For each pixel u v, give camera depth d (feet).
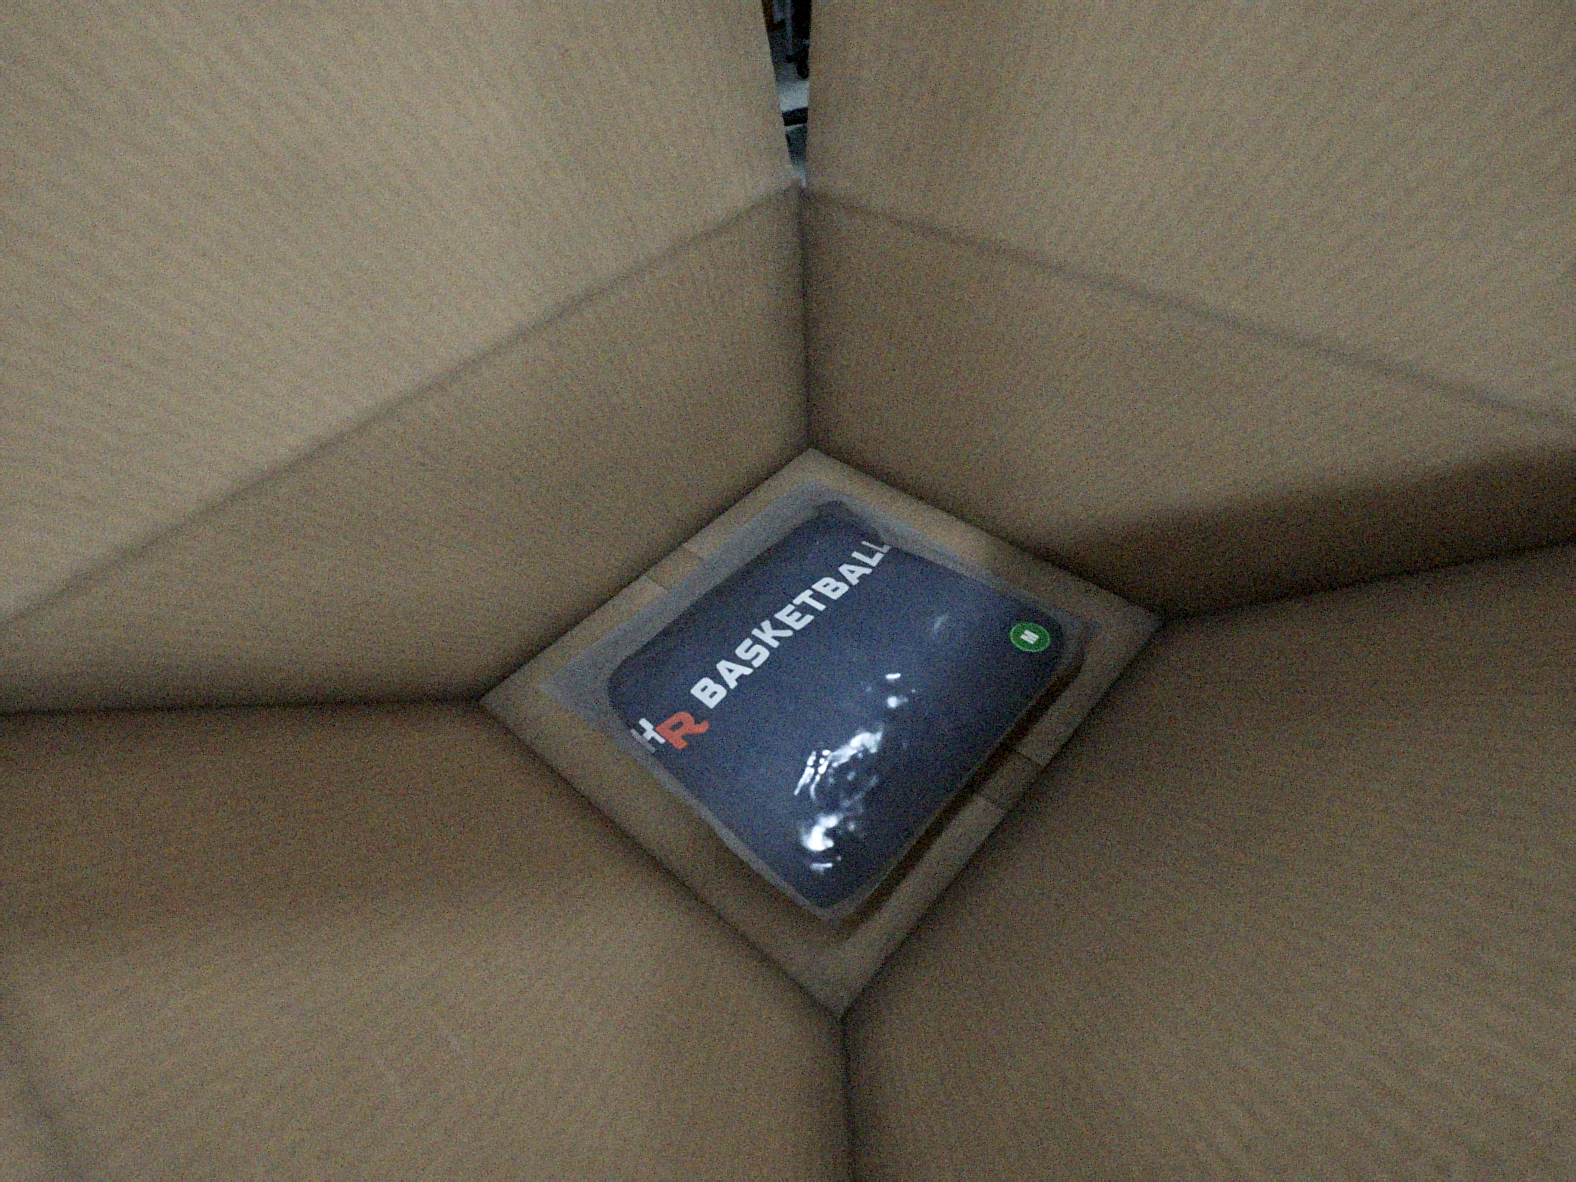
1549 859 0.379
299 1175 0.352
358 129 0.418
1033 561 1.325
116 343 0.403
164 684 0.622
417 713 1.014
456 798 0.841
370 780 0.758
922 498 1.416
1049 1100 0.516
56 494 0.433
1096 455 0.881
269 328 0.458
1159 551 1.013
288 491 0.555
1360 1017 0.388
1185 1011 0.485
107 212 0.362
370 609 0.771
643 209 0.615
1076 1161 0.454
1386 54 0.376
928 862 1.025
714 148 0.626
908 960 0.913
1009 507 1.192
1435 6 0.350
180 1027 0.385
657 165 0.594
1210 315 0.583
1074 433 0.866
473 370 0.603
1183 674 0.977
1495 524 0.603
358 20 0.382
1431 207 0.424
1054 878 0.787
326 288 0.467
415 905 0.606
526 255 0.561
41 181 0.337
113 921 0.419
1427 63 0.370
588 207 0.572
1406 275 0.465
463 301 0.548
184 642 0.600
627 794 1.117
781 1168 0.578
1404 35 0.365
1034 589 1.287
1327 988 0.417
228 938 0.458
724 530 1.425
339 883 0.573
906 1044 0.744
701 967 0.819
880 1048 0.780
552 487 0.856
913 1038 0.743
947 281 0.746
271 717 0.752
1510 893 0.380
